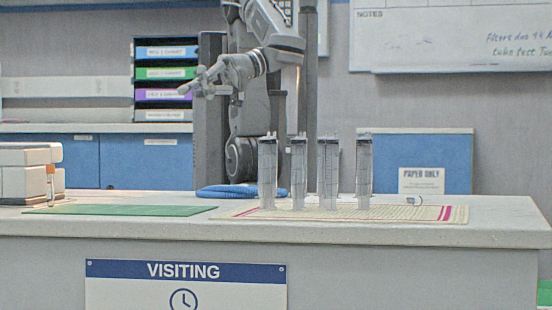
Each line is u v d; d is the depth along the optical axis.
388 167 4.165
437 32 4.444
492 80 4.424
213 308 1.750
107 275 1.789
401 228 1.649
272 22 2.482
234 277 1.737
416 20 4.460
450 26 4.429
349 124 4.583
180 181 4.245
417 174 4.140
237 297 1.739
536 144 4.406
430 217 1.767
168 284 1.765
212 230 1.721
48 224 1.789
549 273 4.441
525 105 4.402
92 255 1.797
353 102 4.570
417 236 1.643
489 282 1.643
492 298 1.644
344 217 1.769
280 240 1.696
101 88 4.781
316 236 1.681
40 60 4.896
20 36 4.908
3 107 4.961
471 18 4.406
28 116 4.912
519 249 1.628
